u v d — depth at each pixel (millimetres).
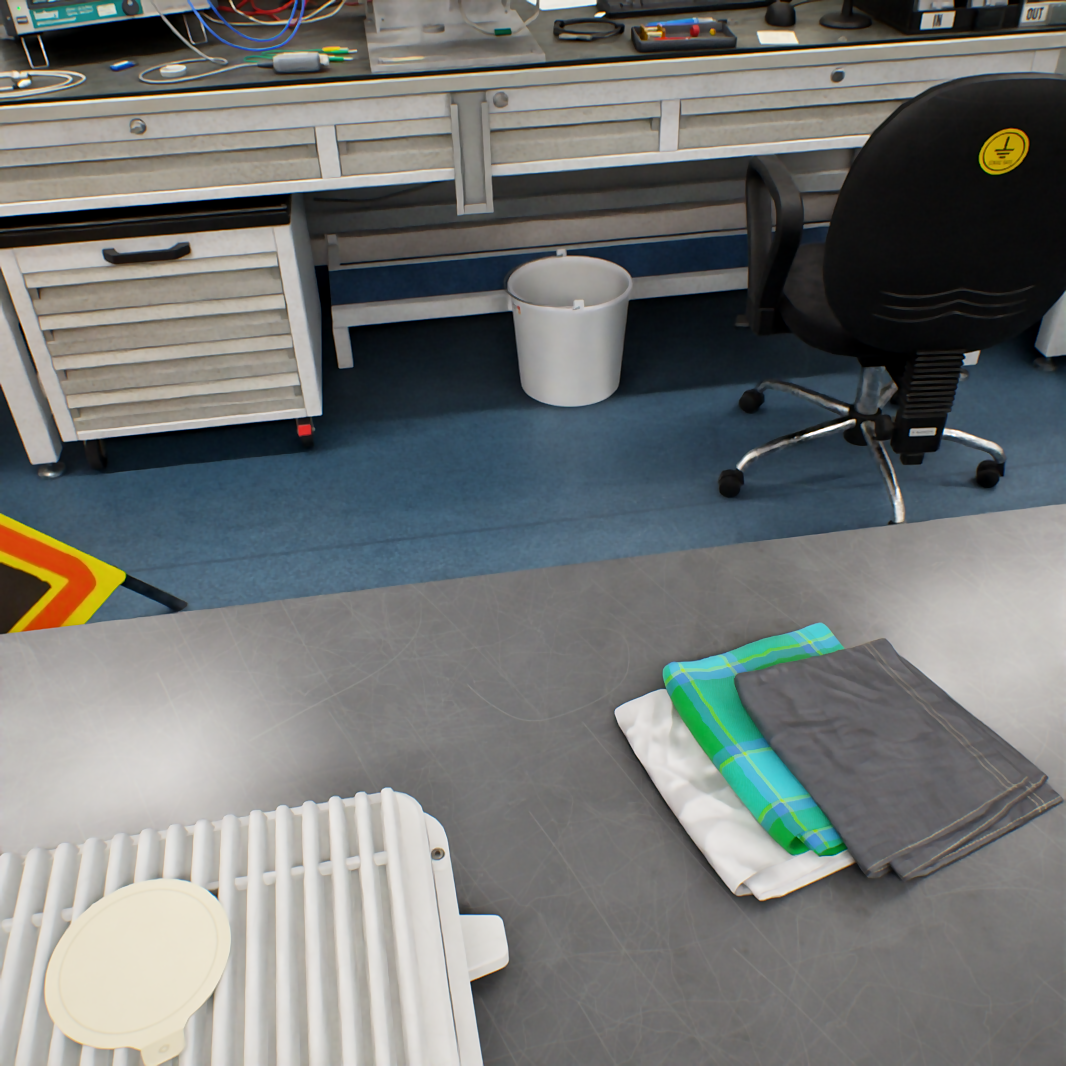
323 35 2307
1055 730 712
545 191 3037
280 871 526
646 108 2172
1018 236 1765
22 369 2301
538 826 662
